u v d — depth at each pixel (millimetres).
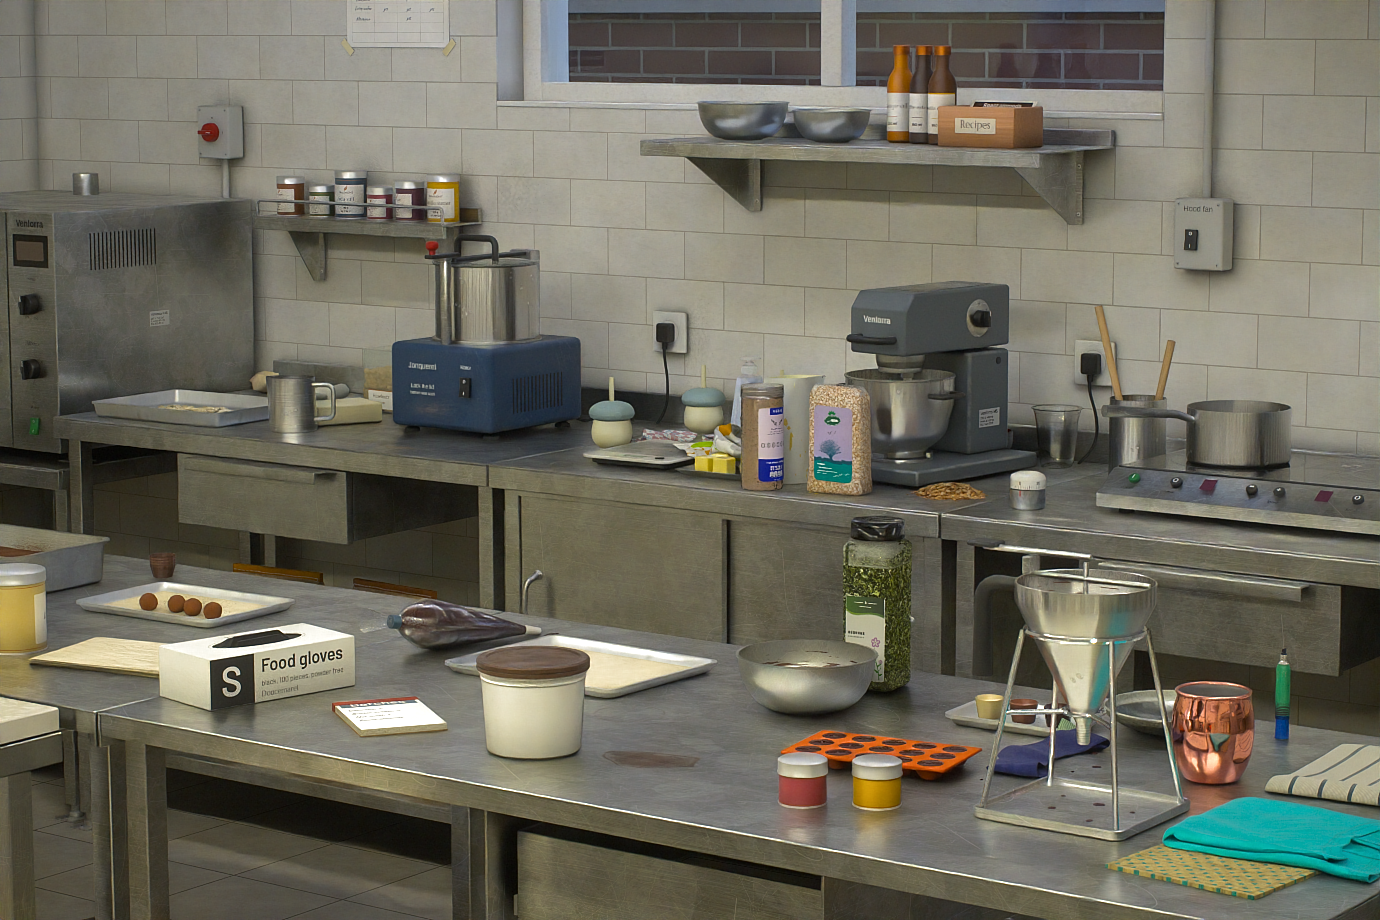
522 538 5889
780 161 6237
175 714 3778
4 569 4149
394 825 6719
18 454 6866
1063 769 3494
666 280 6440
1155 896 2991
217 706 3800
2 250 6694
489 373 6161
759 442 5518
